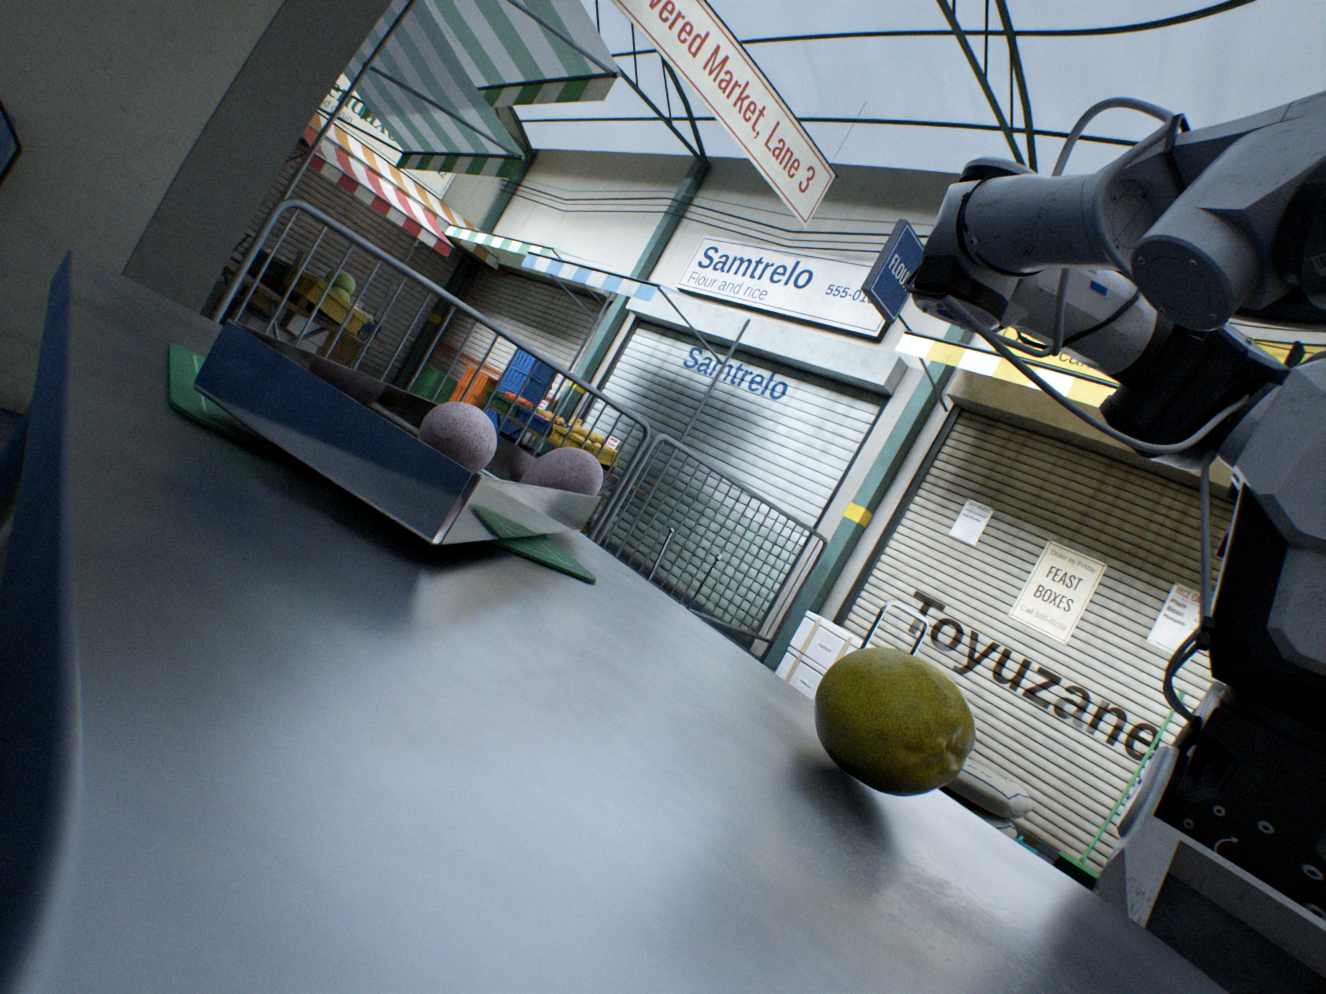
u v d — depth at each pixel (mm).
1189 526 4408
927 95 5961
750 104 5130
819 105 6902
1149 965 321
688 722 332
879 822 338
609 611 473
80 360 334
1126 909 519
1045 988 230
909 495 5660
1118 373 672
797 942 186
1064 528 4912
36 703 130
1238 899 538
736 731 361
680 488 7195
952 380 5749
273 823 125
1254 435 596
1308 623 540
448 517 435
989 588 5082
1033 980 231
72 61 2021
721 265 7756
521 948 130
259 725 153
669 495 7262
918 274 613
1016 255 520
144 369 399
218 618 187
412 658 235
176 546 212
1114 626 4499
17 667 150
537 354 3420
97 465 229
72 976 85
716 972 154
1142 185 444
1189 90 4383
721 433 7120
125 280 712
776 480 6517
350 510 370
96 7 2021
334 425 357
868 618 5547
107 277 657
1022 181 509
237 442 372
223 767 132
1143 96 4600
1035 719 4608
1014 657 4821
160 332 546
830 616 5682
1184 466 703
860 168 7147
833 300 6653
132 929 90
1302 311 367
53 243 2106
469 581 362
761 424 6851
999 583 5051
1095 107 483
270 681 173
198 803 117
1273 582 564
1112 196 436
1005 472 5295
